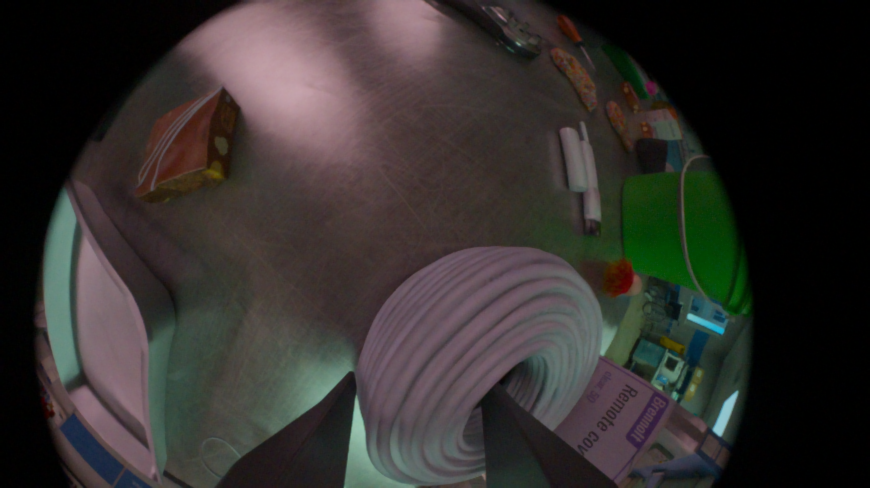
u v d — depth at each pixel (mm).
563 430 120
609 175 98
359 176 80
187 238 68
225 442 117
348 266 97
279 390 114
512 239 108
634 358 2385
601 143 82
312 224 85
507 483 51
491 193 94
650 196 70
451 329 58
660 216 67
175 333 83
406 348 61
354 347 114
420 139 77
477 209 97
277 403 118
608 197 108
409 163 82
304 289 96
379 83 57
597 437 91
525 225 106
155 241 60
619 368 104
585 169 82
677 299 1318
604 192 105
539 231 109
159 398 79
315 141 68
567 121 73
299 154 69
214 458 129
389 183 84
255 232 79
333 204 83
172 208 57
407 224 94
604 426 91
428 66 54
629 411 79
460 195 93
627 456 62
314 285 96
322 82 51
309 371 114
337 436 74
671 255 70
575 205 106
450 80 60
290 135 63
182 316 82
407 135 75
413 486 201
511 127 77
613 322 184
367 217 89
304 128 63
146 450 98
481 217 99
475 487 164
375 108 65
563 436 116
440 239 100
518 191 96
